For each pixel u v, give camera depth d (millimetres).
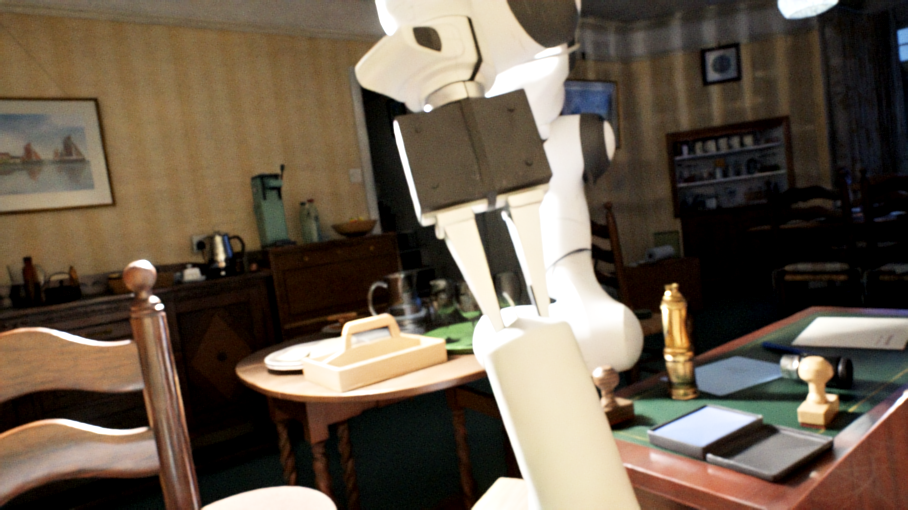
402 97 528
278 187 3126
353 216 3733
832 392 733
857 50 5267
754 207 5313
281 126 3466
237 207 3310
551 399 427
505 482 1175
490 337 887
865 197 3020
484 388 3568
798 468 550
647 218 5500
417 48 460
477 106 504
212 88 3240
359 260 3302
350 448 1681
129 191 2995
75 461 710
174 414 751
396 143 6633
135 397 2561
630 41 5369
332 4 3670
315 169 3587
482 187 486
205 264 3159
